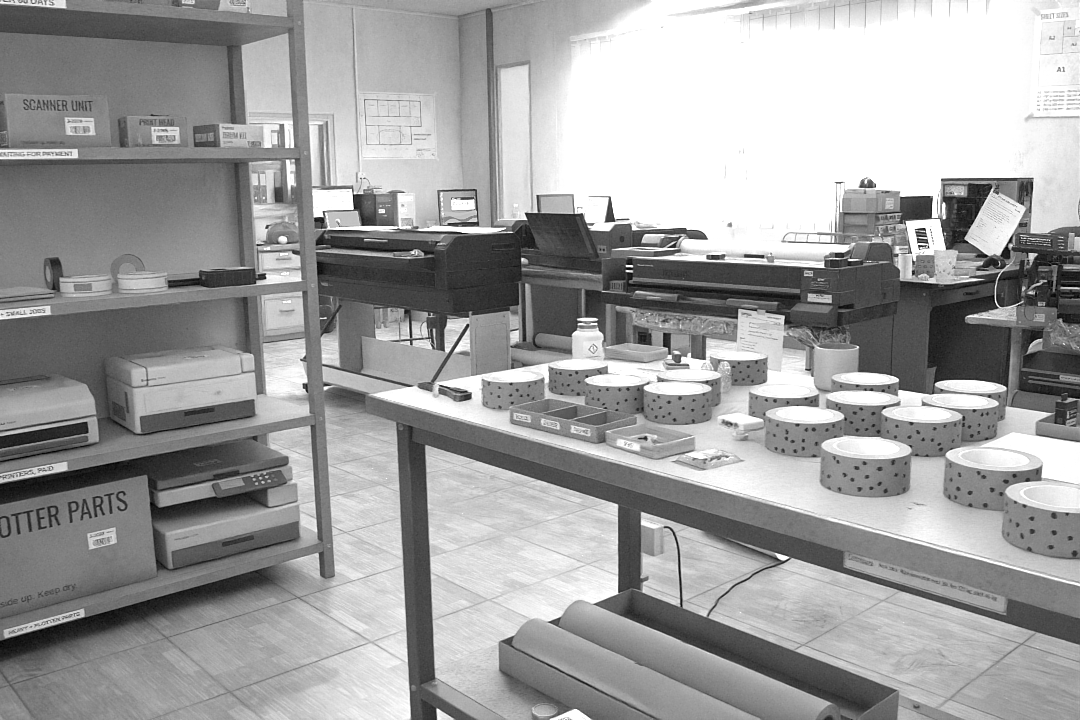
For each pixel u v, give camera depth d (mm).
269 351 7415
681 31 7379
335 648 2623
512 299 5103
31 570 2567
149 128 2703
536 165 8873
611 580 3047
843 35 6411
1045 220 5697
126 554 2736
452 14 9304
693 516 1385
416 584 1941
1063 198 5604
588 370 1846
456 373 5367
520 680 1984
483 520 3613
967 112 5888
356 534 3487
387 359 5858
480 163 9450
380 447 4643
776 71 6836
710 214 7406
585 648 1909
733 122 7153
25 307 2419
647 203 7861
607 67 7984
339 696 2372
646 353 2176
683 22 7346
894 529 1121
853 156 6484
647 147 7782
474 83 9358
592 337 2130
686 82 7421
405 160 9222
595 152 8204
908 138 6173
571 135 8495
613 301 4502
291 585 3045
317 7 8440
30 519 2550
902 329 4379
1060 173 5597
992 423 1491
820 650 2561
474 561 3221
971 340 4939
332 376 5571
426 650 1978
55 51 2793
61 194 2855
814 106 6636
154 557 2792
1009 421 1602
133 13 2499
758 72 6934
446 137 9492
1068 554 1017
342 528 3550
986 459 1254
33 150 2385
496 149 9252
